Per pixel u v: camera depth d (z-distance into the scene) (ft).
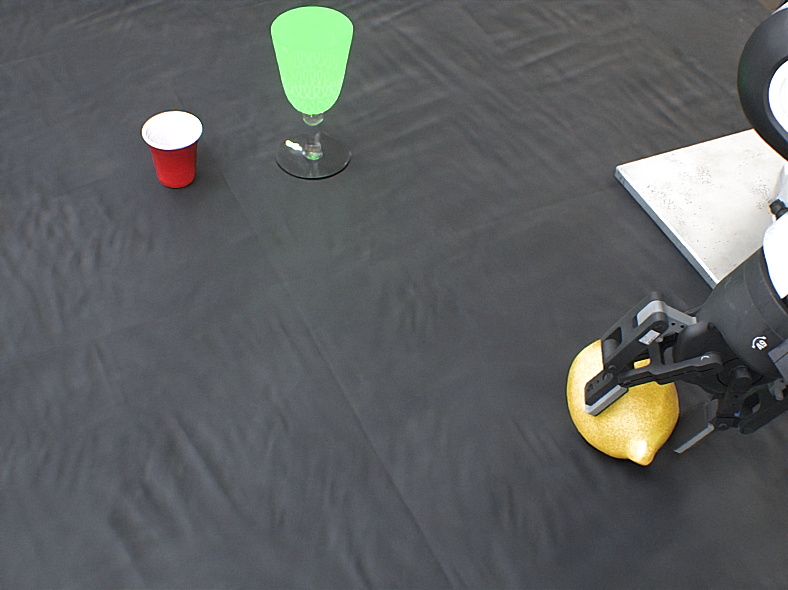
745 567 2.722
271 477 2.858
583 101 3.889
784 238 2.371
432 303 3.257
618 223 3.497
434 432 2.965
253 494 2.824
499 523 2.791
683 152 3.666
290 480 2.854
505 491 2.852
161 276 3.295
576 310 3.257
